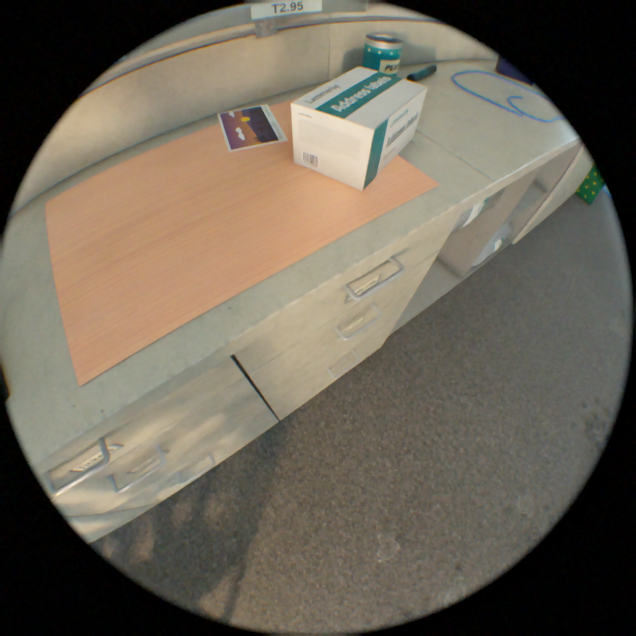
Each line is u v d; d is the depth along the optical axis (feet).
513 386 3.673
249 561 2.727
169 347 0.913
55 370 0.862
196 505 2.984
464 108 1.784
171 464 1.890
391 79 1.289
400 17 1.763
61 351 0.896
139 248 1.113
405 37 1.922
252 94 1.696
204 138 1.512
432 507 2.996
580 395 3.584
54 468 0.960
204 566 2.677
